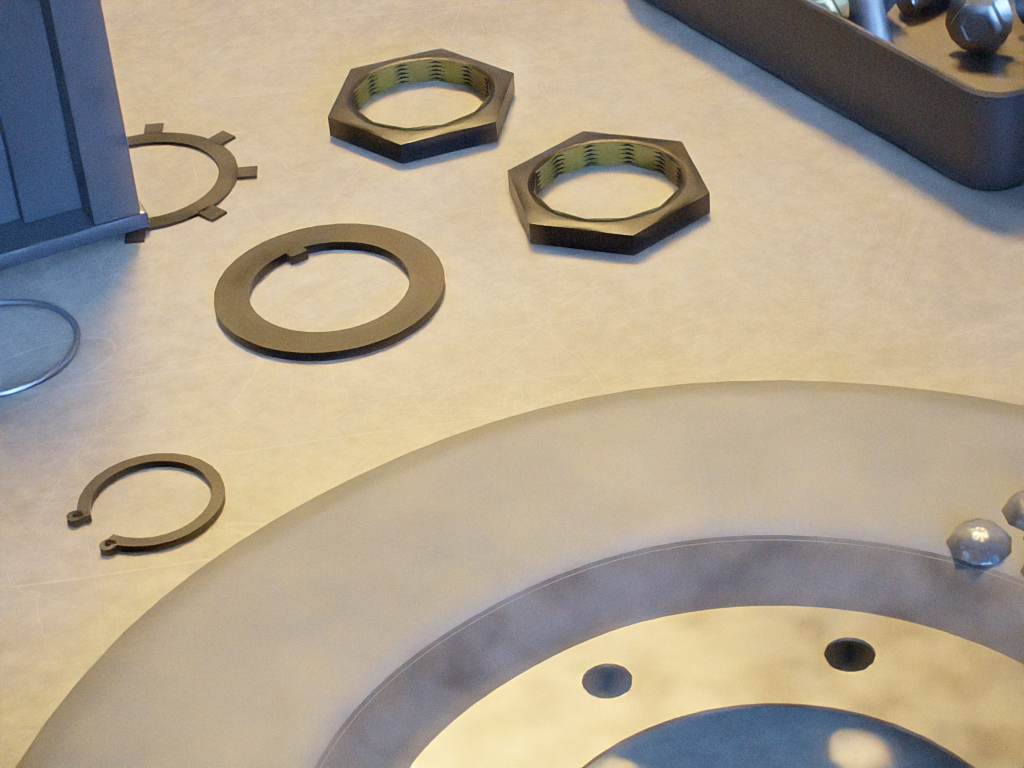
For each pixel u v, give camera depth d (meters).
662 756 0.513
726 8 0.758
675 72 0.763
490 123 0.730
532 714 0.502
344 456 0.609
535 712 0.502
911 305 0.646
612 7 0.803
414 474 0.557
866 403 0.567
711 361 0.632
